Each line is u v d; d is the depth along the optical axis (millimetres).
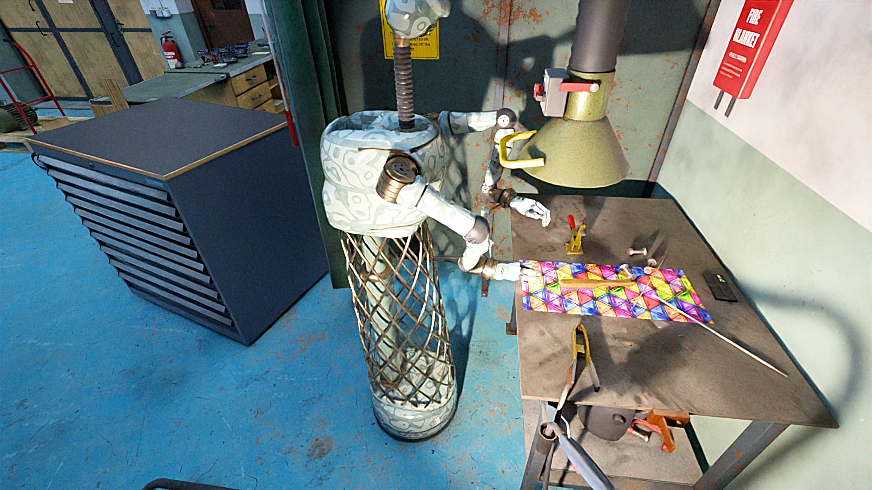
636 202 1623
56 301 2382
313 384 1891
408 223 1091
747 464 1053
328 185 1054
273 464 1592
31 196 3474
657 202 1621
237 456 1619
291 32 1269
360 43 1641
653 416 875
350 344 2086
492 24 1542
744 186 1224
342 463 1591
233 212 1772
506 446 1639
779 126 1093
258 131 1821
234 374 1943
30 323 2237
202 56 3430
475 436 1675
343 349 2060
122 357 2035
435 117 1151
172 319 2249
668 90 1613
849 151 879
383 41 1625
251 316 2030
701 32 1465
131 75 5562
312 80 1377
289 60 1331
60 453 1638
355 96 1780
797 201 1016
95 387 1893
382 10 1557
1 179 3760
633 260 1313
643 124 1708
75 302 2372
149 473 1569
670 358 991
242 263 1891
